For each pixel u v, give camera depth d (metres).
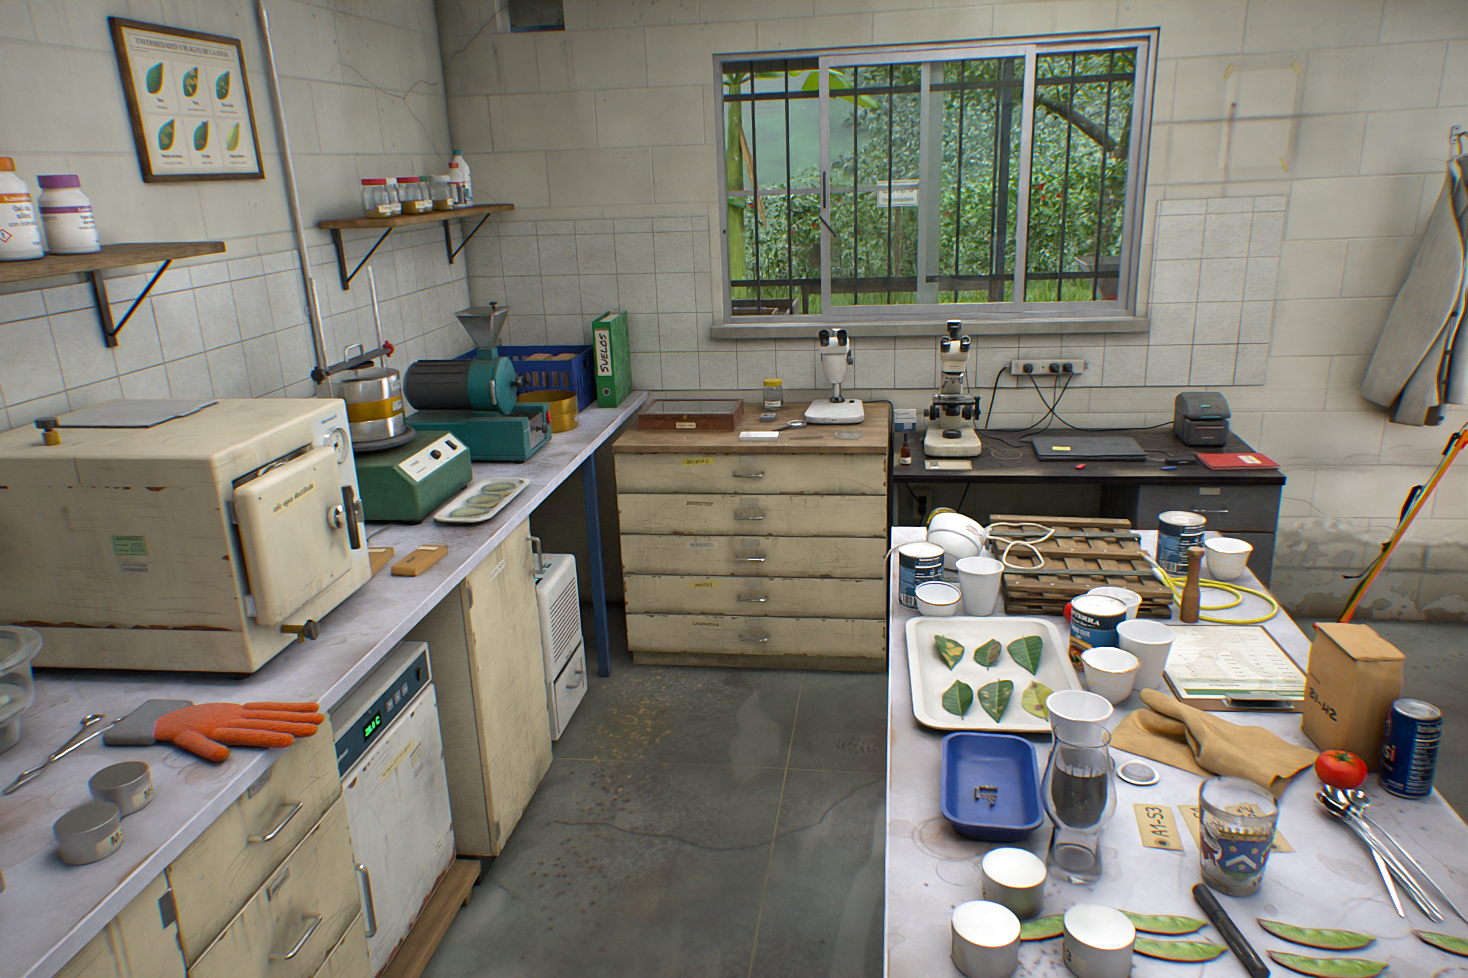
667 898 2.677
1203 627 1.964
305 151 3.044
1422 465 3.876
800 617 3.714
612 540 4.393
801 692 3.667
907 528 2.546
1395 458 3.881
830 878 2.727
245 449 1.845
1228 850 1.256
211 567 1.825
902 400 4.069
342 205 3.242
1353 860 1.335
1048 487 4.091
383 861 2.287
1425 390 3.631
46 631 1.912
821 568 3.640
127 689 1.900
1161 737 1.610
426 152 3.811
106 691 1.896
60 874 1.407
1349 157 3.609
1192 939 1.212
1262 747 1.577
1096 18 3.588
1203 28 3.554
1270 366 3.844
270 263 2.866
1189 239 3.748
